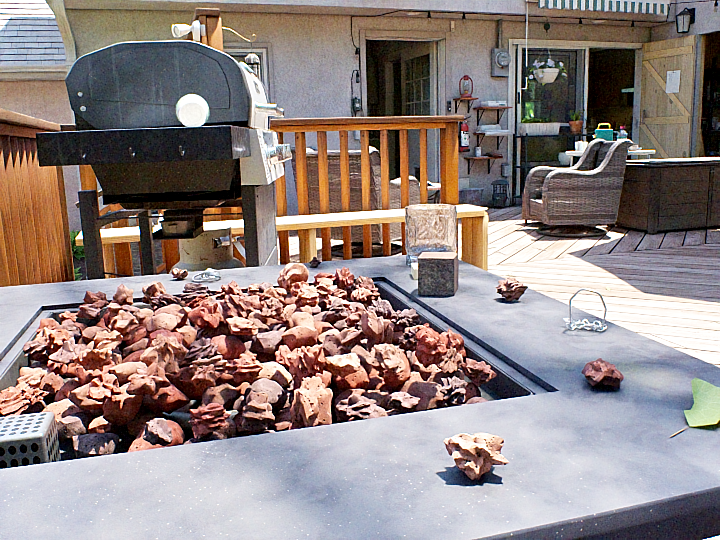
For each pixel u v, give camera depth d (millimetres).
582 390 521
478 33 7626
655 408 481
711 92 8377
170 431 484
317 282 861
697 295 3441
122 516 361
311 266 1077
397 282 937
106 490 389
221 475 404
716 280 3772
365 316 592
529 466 404
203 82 1857
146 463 422
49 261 2957
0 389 602
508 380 576
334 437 453
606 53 12003
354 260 1119
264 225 2164
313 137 7223
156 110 1871
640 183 5619
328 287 820
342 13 7006
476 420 473
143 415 546
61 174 3448
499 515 352
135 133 1546
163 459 427
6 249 2110
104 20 6349
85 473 411
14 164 2333
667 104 8116
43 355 683
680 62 7870
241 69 1860
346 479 396
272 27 6872
